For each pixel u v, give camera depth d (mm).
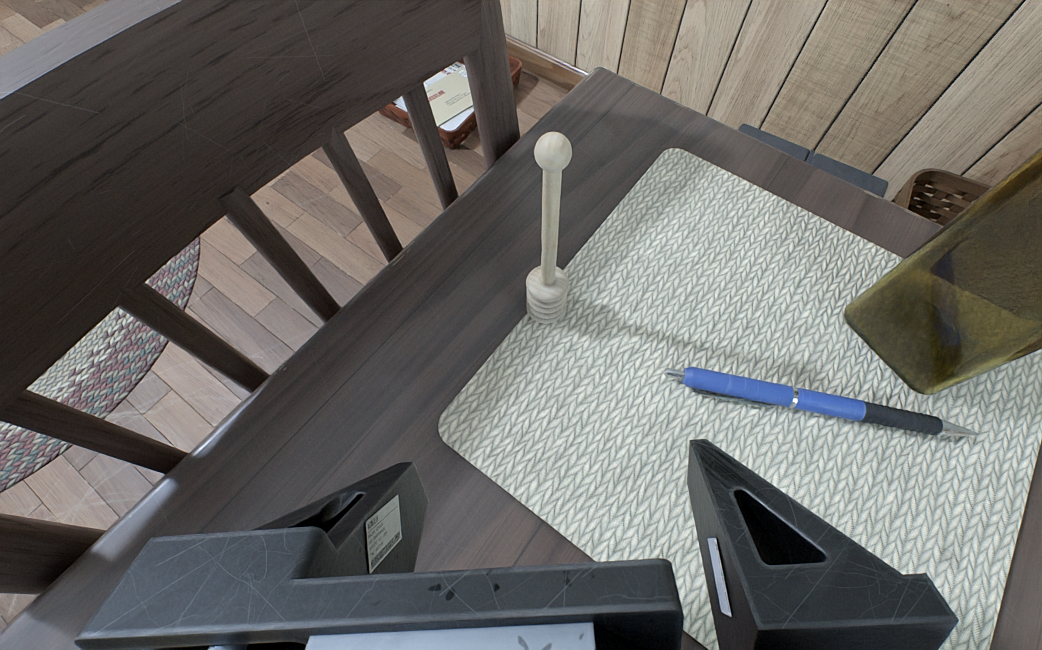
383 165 1304
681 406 227
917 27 869
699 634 186
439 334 246
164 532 203
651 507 207
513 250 270
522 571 69
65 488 920
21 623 188
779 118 1140
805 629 81
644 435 221
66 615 189
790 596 85
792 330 246
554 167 154
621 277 259
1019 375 236
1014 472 215
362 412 227
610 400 228
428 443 221
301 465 216
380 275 262
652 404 227
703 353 240
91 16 154
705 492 109
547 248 199
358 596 69
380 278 261
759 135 738
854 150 1091
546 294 223
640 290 256
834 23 939
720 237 272
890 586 84
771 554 105
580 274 260
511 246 272
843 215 285
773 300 254
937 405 229
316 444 220
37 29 1552
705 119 320
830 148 1119
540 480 211
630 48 1240
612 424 223
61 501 909
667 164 297
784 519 98
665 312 250
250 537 80
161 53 162
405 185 1273
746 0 1002
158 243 195
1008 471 215
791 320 249
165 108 172
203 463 216
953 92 906
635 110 323
